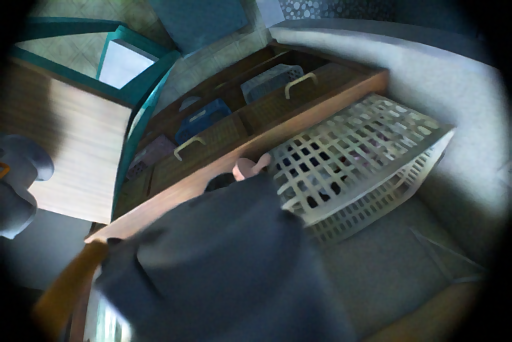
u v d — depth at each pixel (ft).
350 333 0.939
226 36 2.605
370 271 1.165
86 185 0.850
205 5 2.134
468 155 0.660
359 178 1.723
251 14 2.428
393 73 0.993
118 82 1.958
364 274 1.174
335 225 1.460
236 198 0.198
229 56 2.871
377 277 1.108
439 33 0.642
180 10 2.085
